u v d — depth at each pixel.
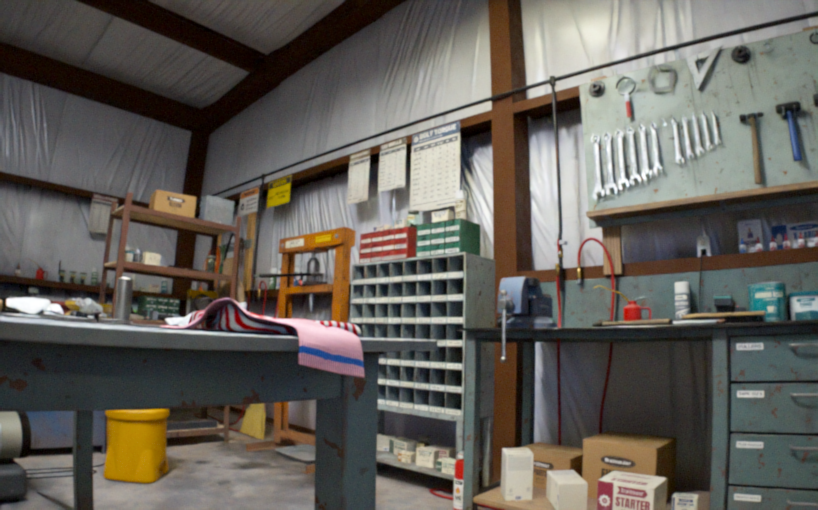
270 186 4.353
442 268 2.696
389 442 2.842
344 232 3.142
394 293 2.834
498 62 2.915
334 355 0.404
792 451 1.232
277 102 4.932
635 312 2.044
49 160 4.472
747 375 1.363
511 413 2.511
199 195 5.759
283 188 4.205
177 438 3.280
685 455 2.094
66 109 4.625
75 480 1.136
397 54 3.837
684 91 2.113
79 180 4.736
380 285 2.899
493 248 2.746
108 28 4.000
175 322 0.558
